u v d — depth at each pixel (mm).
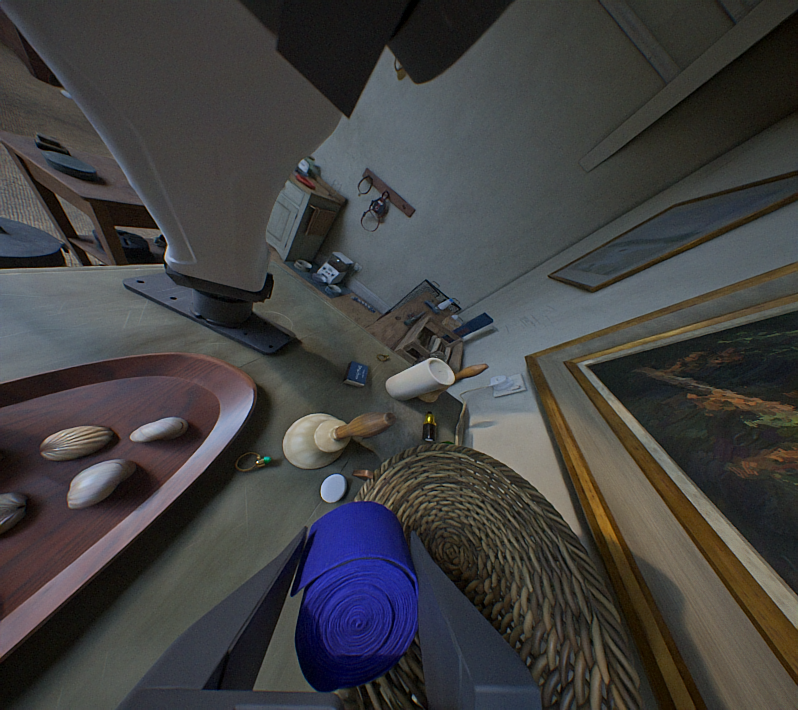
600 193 1260
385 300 2334
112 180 734
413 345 661
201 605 141
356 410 314
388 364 434
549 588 126
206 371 220
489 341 912
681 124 1024
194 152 58
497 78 1135
